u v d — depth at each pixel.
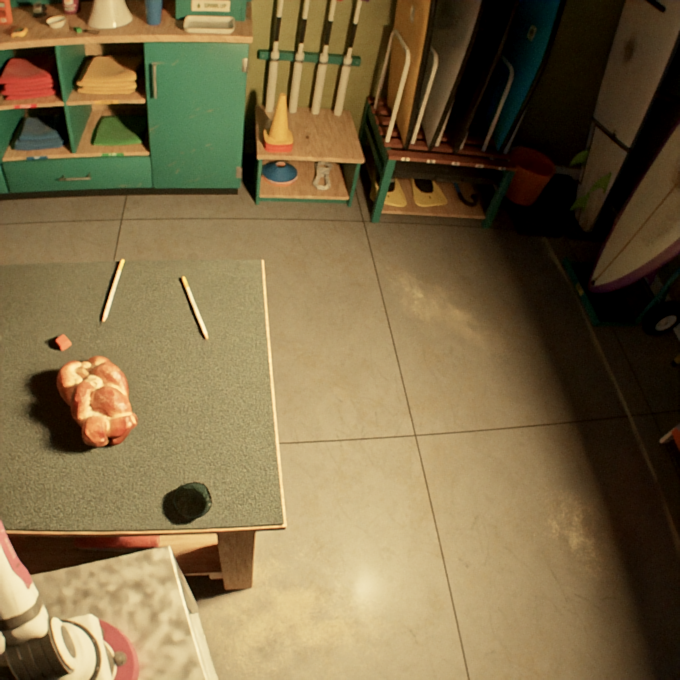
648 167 2.343
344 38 2.505
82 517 0.931
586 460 2.142
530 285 2.718
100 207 2.543
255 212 2.689
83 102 2.107
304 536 1.780
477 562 1.816
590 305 2.630
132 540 1.334
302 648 1.555
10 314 1.162
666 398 2.428
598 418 2.284
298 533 1.782
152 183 2.520
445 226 2.876
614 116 2.579
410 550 1.809
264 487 1.038
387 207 2.778
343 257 2.598
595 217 2.903
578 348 2.515
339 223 2.741
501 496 1.986
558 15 2.026
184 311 1.255
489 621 1.692
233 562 1.339
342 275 2.525
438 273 2.645
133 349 1.170
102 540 1.317
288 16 2.367
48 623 0.586
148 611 0.898
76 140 2.299
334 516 1.840
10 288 1.206
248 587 1.627
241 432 1.099
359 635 1.608
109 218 2.507
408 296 2.517
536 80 2.242
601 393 2.372
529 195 3.054
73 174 2.379
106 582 0.913
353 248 2.647
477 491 1.984
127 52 2.342
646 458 2.196
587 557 1.881
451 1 2.157
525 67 2.292
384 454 2.016
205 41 1.981
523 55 2.297
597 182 2.722
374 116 2.699
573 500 2.020
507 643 1.651
